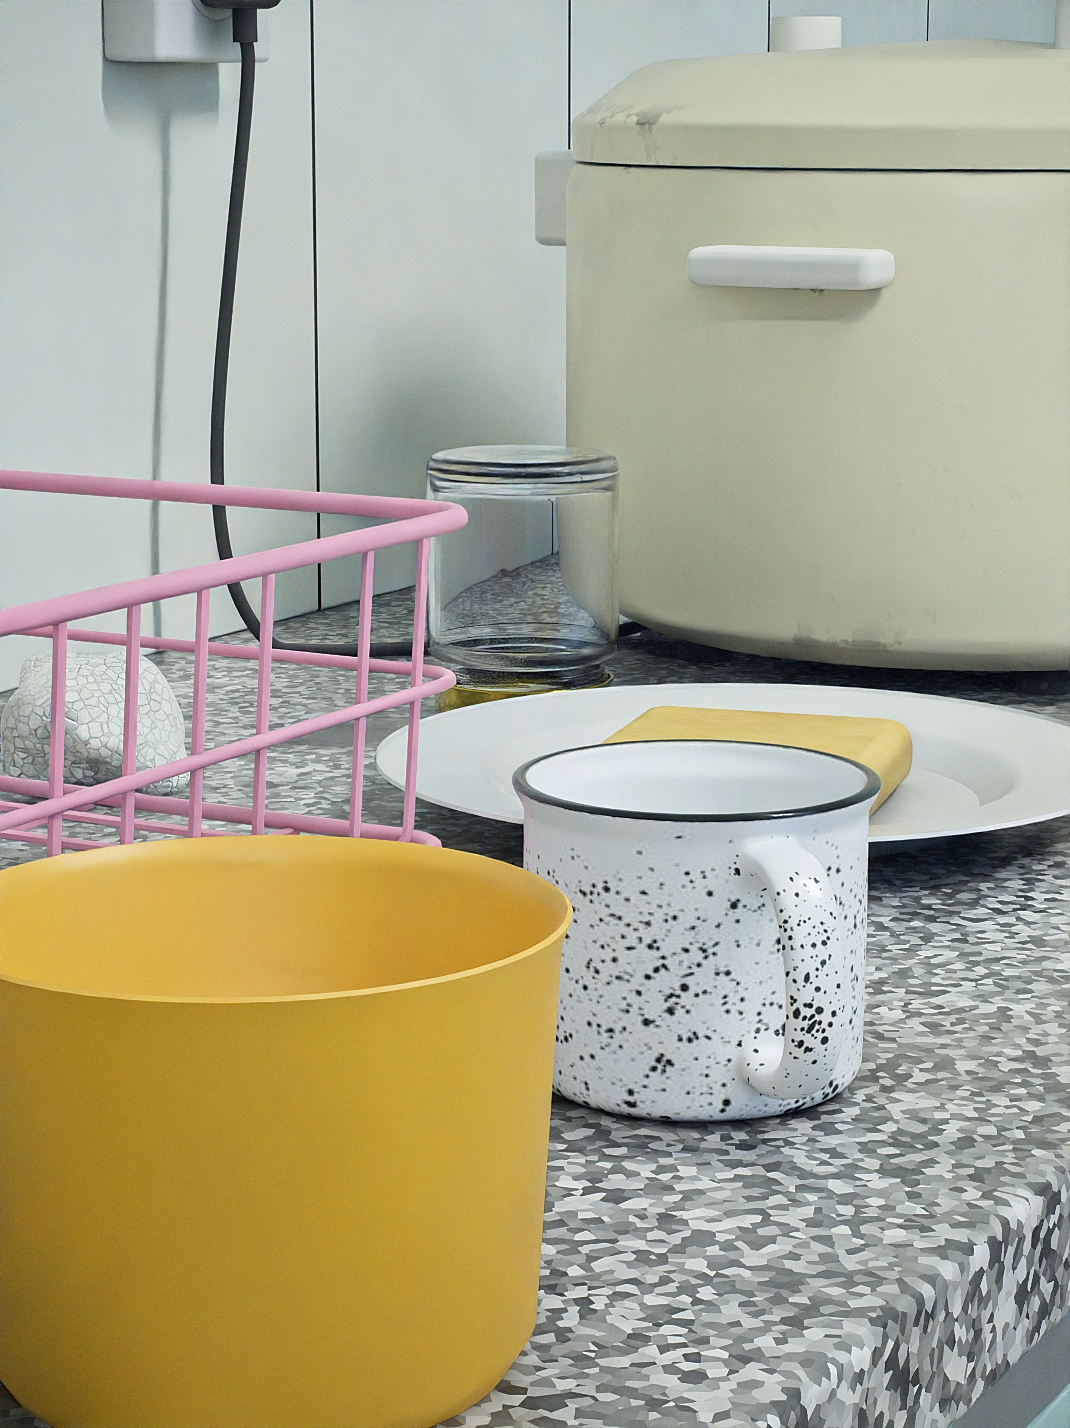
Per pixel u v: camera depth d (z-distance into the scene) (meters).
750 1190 0.716
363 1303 0.567
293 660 0.973
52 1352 0.576
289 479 1.482
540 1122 0.598
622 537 1.346
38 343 1.308
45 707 1.093
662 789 0.824
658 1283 0.660
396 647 1.394
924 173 1.234
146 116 1.358
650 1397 0.602
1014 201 1.227
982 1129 0.758
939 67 1.252
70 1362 0.574
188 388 1.404
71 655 1.128
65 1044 0.557
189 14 1.328
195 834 0.827
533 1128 0.594
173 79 1.372
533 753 1.132
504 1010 0.575
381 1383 0.573
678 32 1.787
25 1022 0.561
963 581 1.259
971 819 1.003
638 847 0.747
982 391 1.243
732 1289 0.656
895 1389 0.648
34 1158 0.567
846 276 1.218
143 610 1.390
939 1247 0.680
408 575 1.584
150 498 0.991
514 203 1.642
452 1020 0.564
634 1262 0.672
